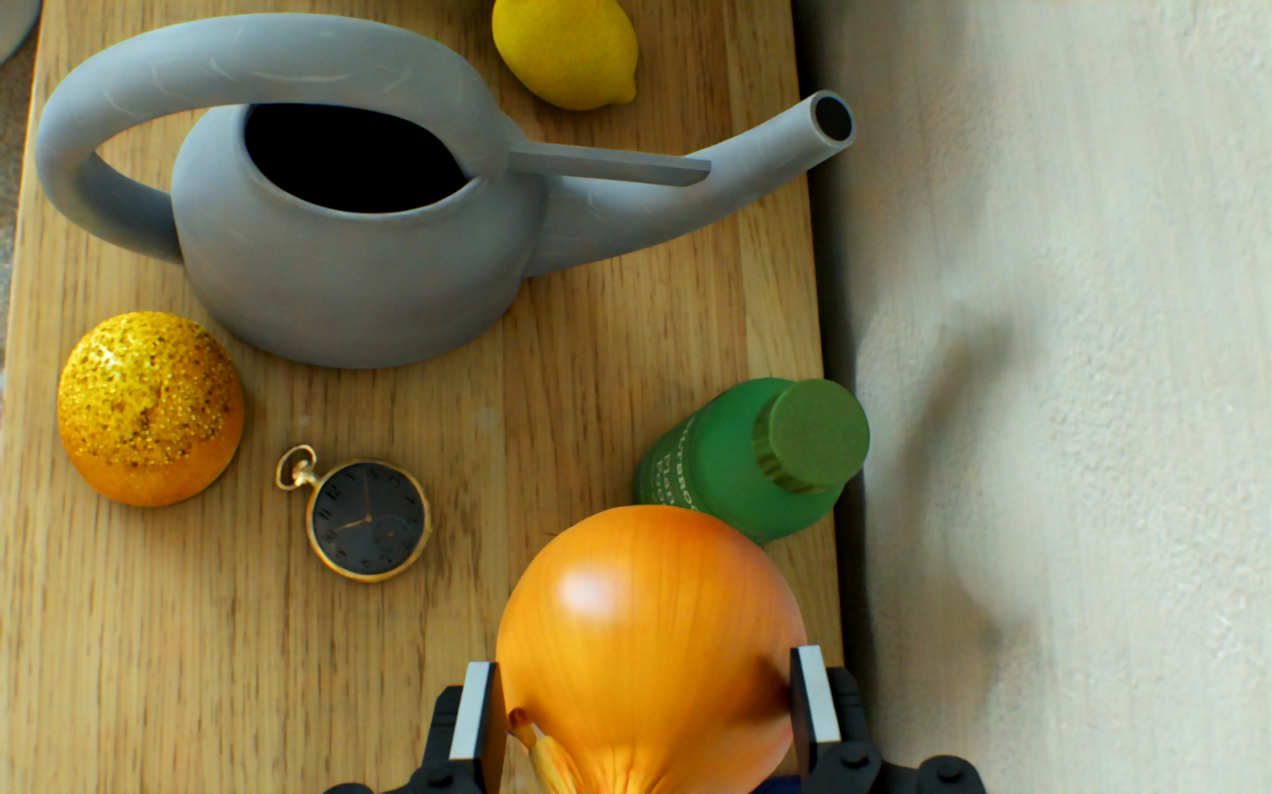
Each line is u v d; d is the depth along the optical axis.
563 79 0.503
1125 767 0.357
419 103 0.343
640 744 0.268
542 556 0.302
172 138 0.495
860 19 0.551
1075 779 0.382
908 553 0.504
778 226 0.557
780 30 0.581
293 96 0.330
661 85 0.558
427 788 0.236
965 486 0.459
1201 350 0.329
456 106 0.353
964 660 0.456
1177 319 0.339
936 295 0.483
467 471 0.498
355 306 0.415
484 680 0.271
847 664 0.561
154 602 0.455
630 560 0.283
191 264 0.437
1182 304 0.337
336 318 0.424
